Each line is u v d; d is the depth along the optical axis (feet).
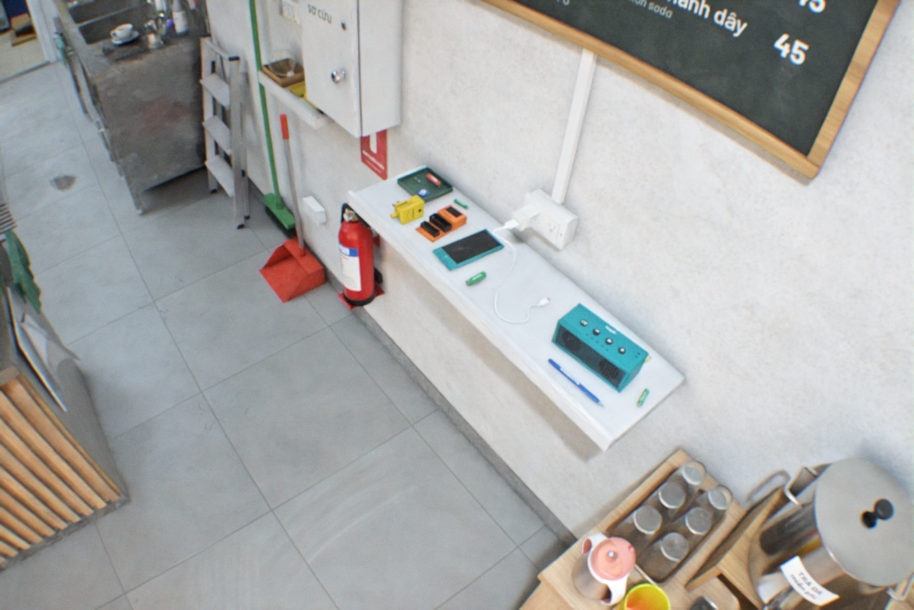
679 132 2.809
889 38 1.723
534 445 5.654
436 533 6.113
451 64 4.040
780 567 2.487
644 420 4.096
